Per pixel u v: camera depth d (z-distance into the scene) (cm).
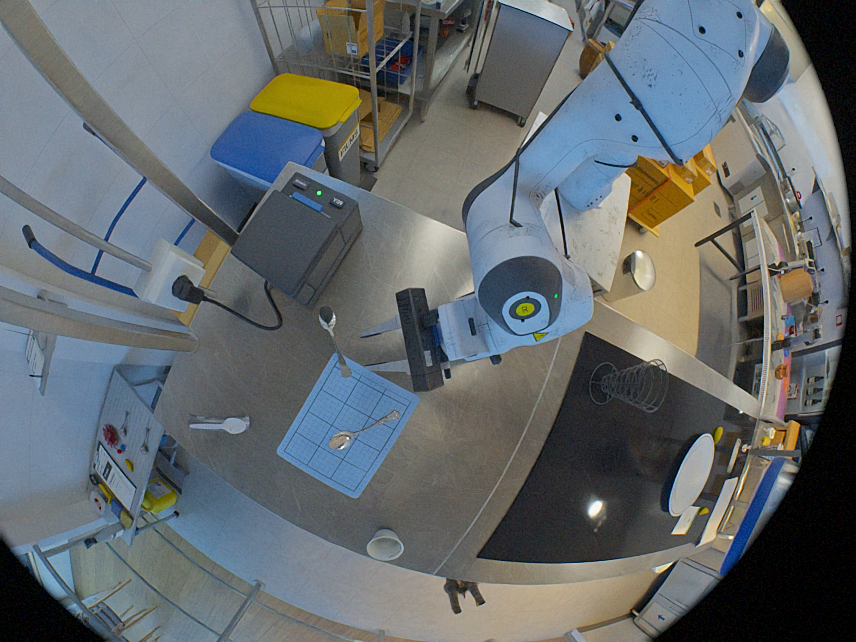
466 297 34.5
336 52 102.0
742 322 113.3
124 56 47.7
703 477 24.8
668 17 6.9
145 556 72.3
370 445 42.5
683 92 8.5
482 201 30.6
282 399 45.7
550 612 55.1
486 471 39.8
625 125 14.3
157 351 107.0
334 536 35.6
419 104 186.9
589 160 51.0
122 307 85.1
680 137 10.5
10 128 22.2
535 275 22.0
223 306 47.1
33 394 39.2
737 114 119.2
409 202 159.5
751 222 112.7
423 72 169.7
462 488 38.9
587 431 39.9
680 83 8.4
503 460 40.3
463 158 169.6
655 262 141.9
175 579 68.4
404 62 164.7
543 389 44.6
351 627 66.0
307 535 97.4
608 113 15.3
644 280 105.4
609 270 56.0
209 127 98.6
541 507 35.0
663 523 24.0
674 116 9.9
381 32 106.8
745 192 123.0
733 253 138.8
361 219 57.1
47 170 39.4
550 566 28.1
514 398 44.4
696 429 33.4
